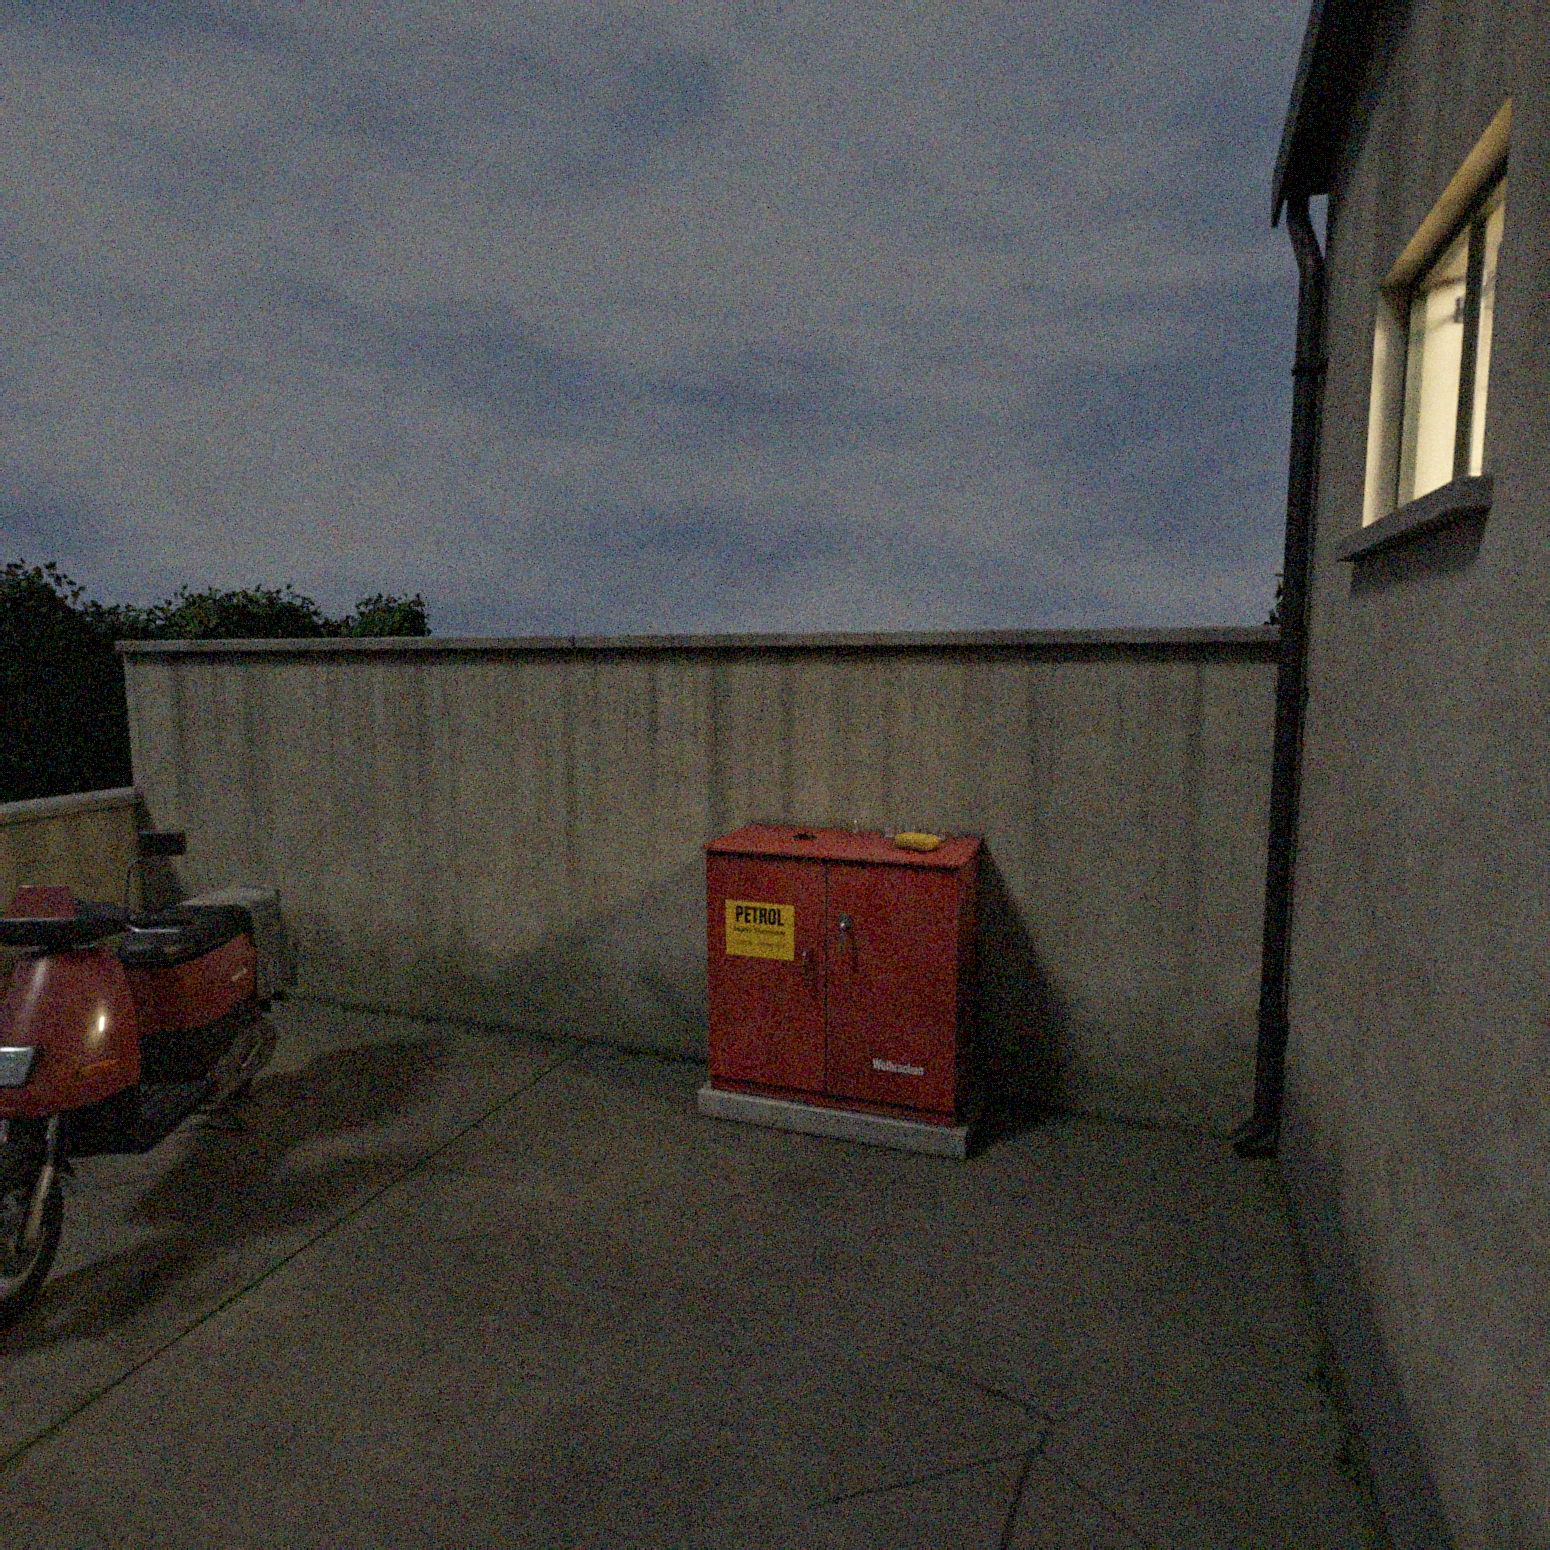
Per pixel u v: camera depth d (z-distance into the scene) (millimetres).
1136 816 3474
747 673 3925
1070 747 3526
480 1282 2700
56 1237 2687
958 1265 2763
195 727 5002
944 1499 1999
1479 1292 1488
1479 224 1918
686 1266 2765
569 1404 2258
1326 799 2751
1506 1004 1426
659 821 4137
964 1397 2273
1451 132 1840
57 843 4840
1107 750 3483
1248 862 3364
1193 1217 2992
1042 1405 2248
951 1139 3332
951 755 3678
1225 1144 3435
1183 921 3459
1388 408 2391
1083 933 3583
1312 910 2892
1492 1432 1418
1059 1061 3665
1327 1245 2519
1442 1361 1639
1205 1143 3442
